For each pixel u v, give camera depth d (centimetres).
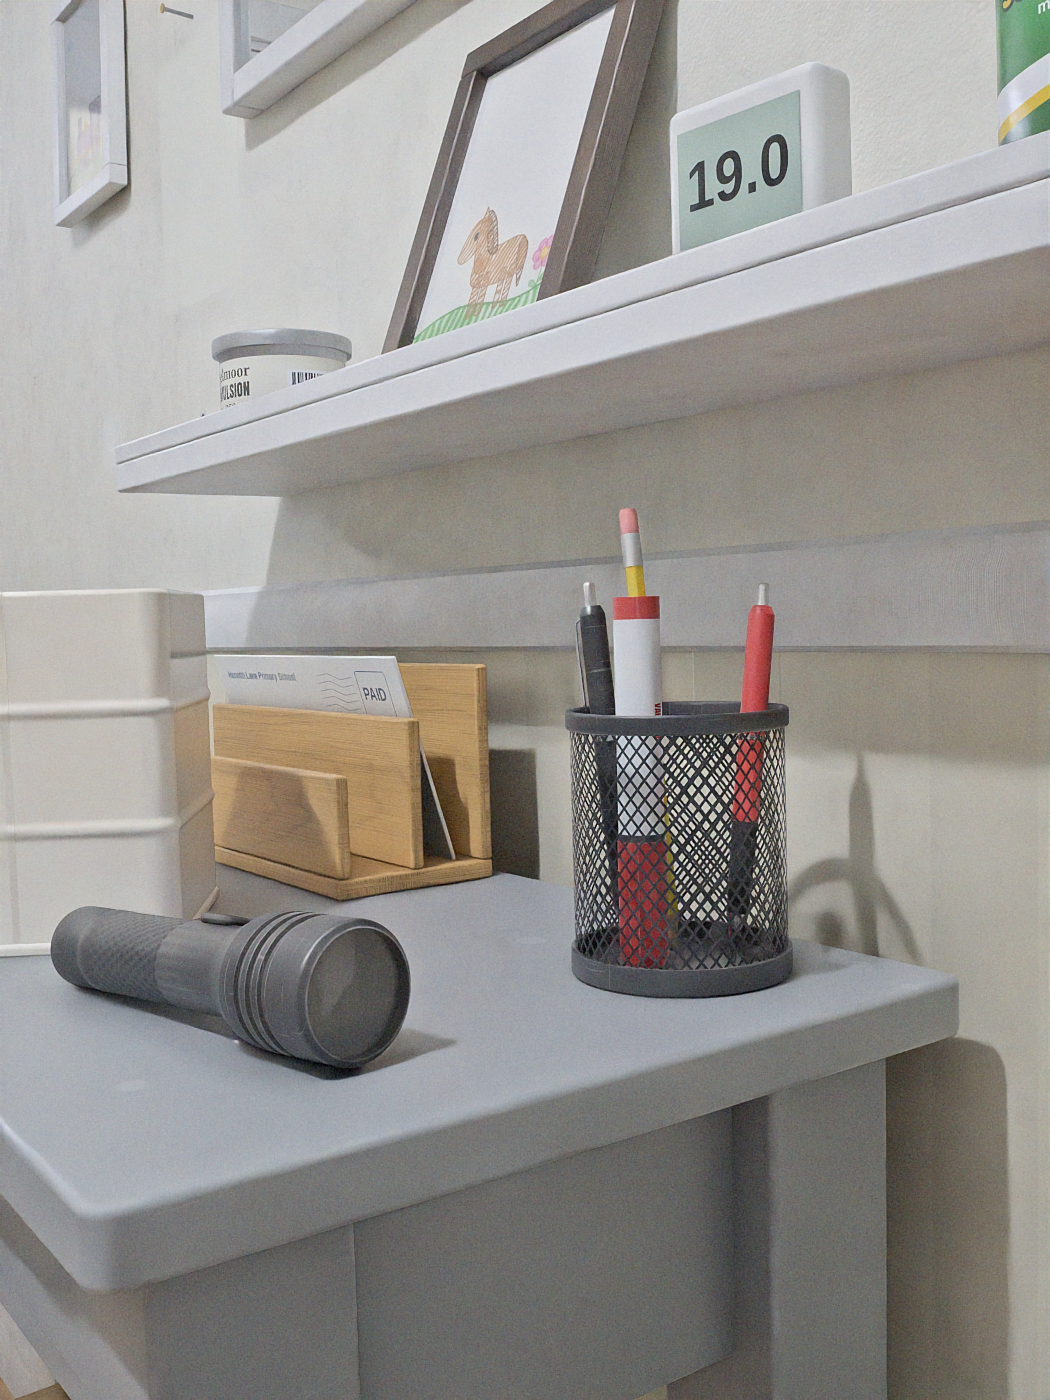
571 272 59.3
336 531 91.3
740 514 61.2
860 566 55.2
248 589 102.4
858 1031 46.6
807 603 57.3
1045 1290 50.6
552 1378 44.6
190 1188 33.1
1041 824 49.7
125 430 121.7
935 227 37.6
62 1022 47.2
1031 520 49.4
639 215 65.4
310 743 77.2
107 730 56.9
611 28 61.9
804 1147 48.2
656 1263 47.0
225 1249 33.5
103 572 128.3
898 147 53.1
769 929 53.6
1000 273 37.5
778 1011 46.2
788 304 42.1
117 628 56.7
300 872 70.0
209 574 108.5
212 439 77.3
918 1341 55.5
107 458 125.8
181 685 60.5
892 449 54.2
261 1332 36.3
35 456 143.2
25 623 56.4
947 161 51.3
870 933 56.5
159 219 113.0
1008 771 50.7
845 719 56.9
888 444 54.4
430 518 81.9
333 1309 37.6
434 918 62.4
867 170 54.4
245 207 99.8
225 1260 33.6
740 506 61.2
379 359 62.0
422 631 82.0
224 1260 33.6
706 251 44.9
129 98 117.0
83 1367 39.2
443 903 65.7
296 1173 34.6
